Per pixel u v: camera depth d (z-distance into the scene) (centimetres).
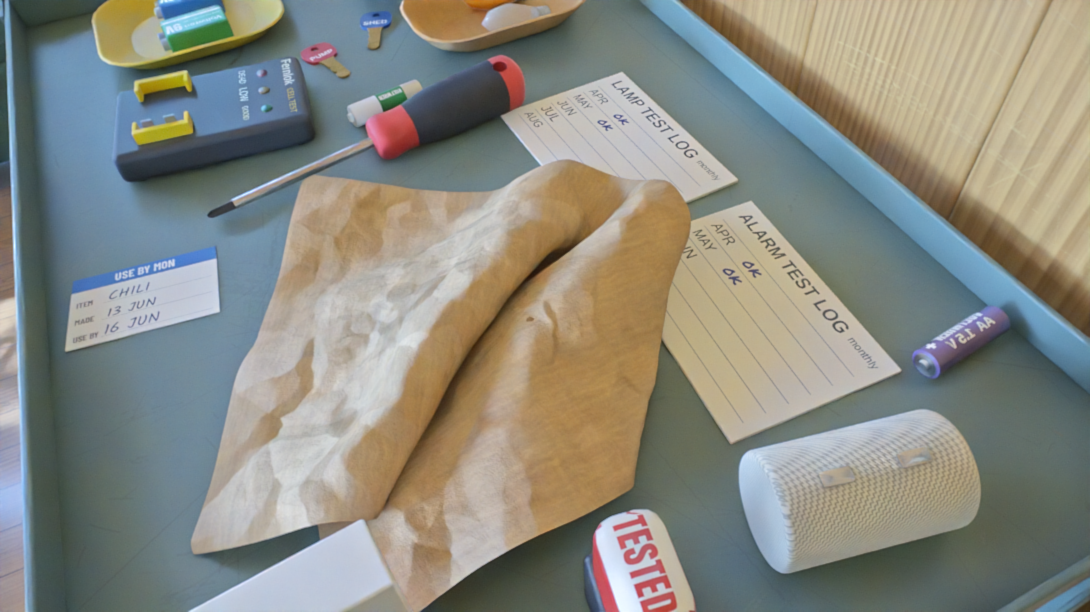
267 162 47.0
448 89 46.0
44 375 36.4
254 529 29.8
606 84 50.3
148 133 44.7
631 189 40.6
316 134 48.6
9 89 49.5
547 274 35.1
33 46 57.1
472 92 46.1
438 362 31.8
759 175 44.2
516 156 46.3
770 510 27.7
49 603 28.7
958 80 38.2
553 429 31.2
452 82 46.4
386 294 36.8
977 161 39.0
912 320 37.0
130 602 29.8
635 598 22.2
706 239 40.8
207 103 47.5
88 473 33.6
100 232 43.6
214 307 39.4
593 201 41.5
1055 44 33.0
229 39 53.5
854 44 43.7
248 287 40.4
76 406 35.9
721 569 29.7
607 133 47.0
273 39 56.3
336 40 55.8
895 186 40.1
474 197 43.6
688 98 49.3
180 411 35.5
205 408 35.5
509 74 46.8
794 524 26.4
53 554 30.4
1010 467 31.8
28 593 28.0
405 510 29.6
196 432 34.7
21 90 51.0
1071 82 33.0
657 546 23.2
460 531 28.6
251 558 30.8
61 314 39.7
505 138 47.5
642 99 49.1
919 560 29.5
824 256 40.0
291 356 36.1
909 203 39.6
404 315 34.3
